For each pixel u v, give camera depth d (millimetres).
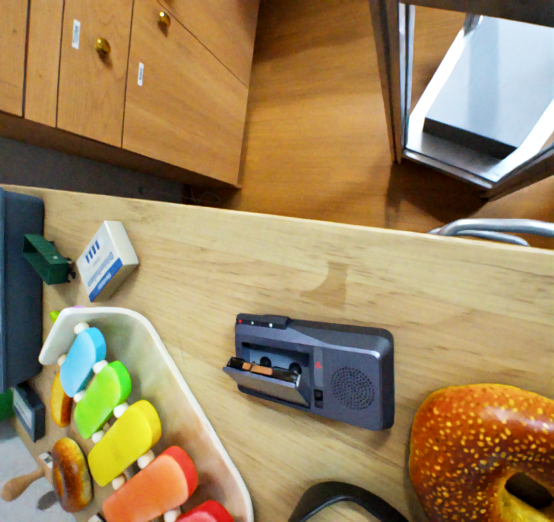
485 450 105
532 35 527
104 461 219
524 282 119
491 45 564
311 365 151
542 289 116
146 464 188
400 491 151
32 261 348
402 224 895
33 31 484
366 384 136
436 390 140
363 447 162
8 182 761
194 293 232
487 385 120
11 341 379
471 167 674
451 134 654
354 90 955
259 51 1155
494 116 569
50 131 584
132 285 281
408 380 147
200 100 887
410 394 147
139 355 267
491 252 126
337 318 167
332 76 994
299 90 1066
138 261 270
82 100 581
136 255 275
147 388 262
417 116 731
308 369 164
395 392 151
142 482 189
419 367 144
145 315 271
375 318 155
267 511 202
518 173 501
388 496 155
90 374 228
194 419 229
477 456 107
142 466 188
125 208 282
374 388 134
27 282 386
